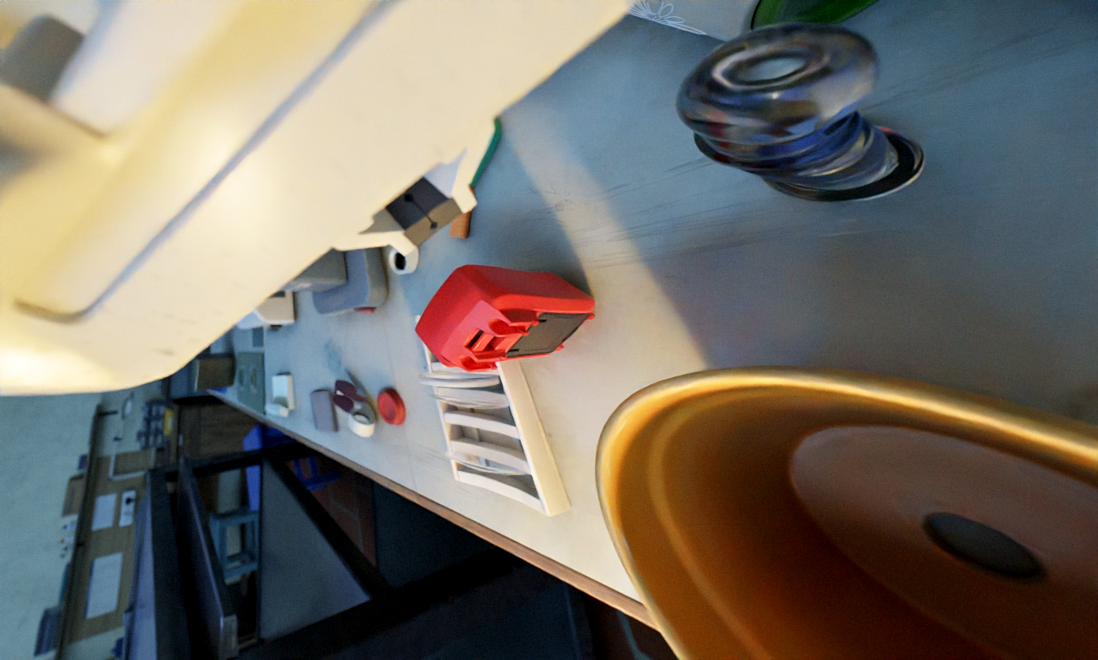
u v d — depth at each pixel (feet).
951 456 0.429
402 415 1.318
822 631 0.416
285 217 0.210
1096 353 0.383
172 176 0.173
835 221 0.539
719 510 0.491
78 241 0.183
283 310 2.281
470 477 0.968
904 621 0.428
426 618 1.759
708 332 0.645
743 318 0.610
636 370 0.731
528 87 0.199
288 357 2.379
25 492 7.532
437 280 1.254
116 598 7.337
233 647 1.552
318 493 6.053
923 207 0.479
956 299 0.452
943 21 0.481
